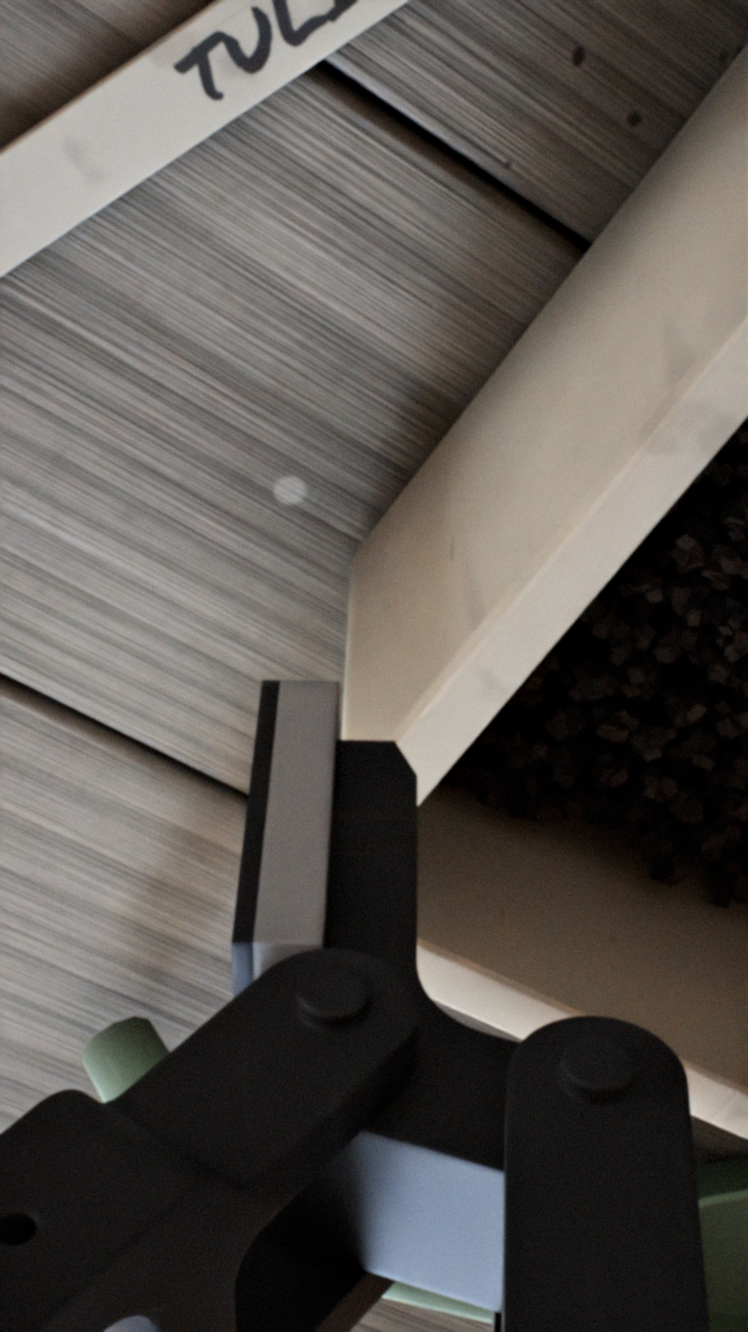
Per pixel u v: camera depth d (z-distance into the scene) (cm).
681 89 32.3
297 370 34.2
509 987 30.7
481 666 27.3
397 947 15.4
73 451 34.6
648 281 30.1
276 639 37.2
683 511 31.4
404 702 30.1
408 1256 14.3
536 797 33.8
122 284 33.0
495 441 32.4
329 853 16.2
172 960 41.4
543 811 33.3
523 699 31.8
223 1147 13.0
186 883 40.3
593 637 32.1
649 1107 13.3
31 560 35.7
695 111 32.0
